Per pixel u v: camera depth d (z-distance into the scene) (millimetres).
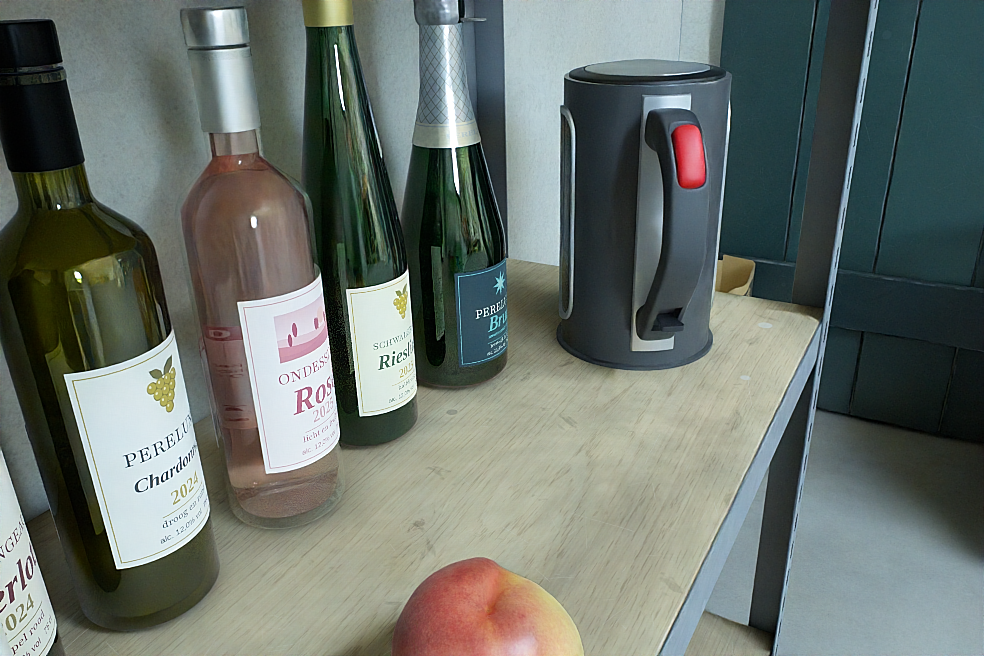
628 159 621
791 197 1500
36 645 349
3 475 331
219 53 405
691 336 692
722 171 663
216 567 474
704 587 476
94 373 365
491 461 567
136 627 432
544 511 514
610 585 451
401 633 345
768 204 1524
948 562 1221
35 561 356
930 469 1441
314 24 487
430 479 549
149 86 559
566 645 338
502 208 943
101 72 527
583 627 423
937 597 1155
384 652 411
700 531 491
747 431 594
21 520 346
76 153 356
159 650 417
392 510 519
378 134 788
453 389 665
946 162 1353
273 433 470
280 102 668
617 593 445
